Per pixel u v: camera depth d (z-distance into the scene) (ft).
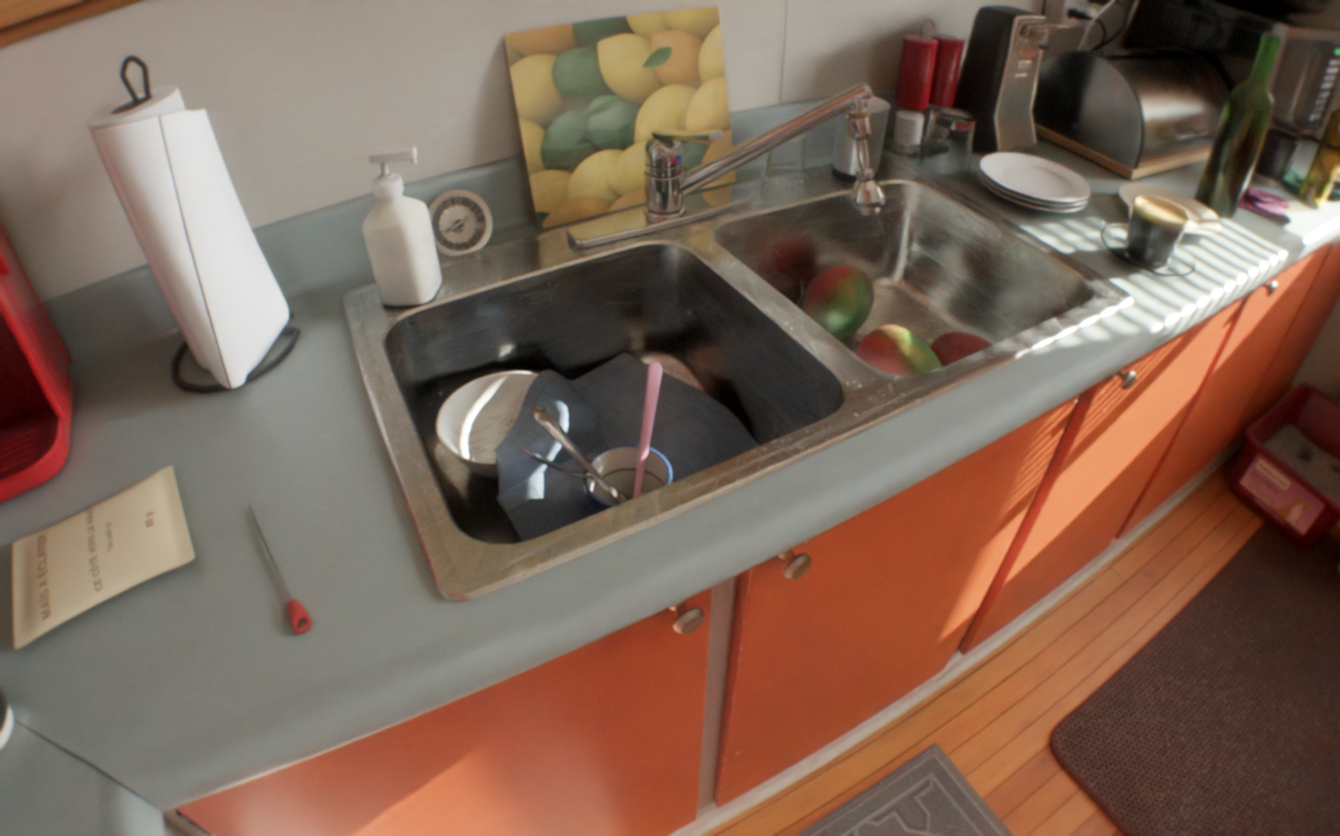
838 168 3.301
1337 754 3.490
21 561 1.618
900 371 2.749
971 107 3.614
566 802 2.492
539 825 2.516
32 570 1.585
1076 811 3.552
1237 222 3.200
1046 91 3.775
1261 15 3.497
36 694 1.352
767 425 2.688
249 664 1.471
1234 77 3.712
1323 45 3.689
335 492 1.880
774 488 1.881
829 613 2.576
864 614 2.767
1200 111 3.636
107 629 1.510
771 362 2.544
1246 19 3.484
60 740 1.274
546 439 2.495
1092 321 2.448
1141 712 3.949
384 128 2.576
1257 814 3.314
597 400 2.911
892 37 3.468
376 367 2.280
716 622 2.310
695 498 1.842
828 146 3.619
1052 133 3.846
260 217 2.519
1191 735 3.778
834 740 3.737
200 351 2.206
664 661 2.163
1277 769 3.499
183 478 1.914
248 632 1.535
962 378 2.190
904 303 3.542
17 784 1.179
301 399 2.181
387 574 1.678
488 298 2.665
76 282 2.252
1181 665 4.161
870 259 3.562
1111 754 3.765
